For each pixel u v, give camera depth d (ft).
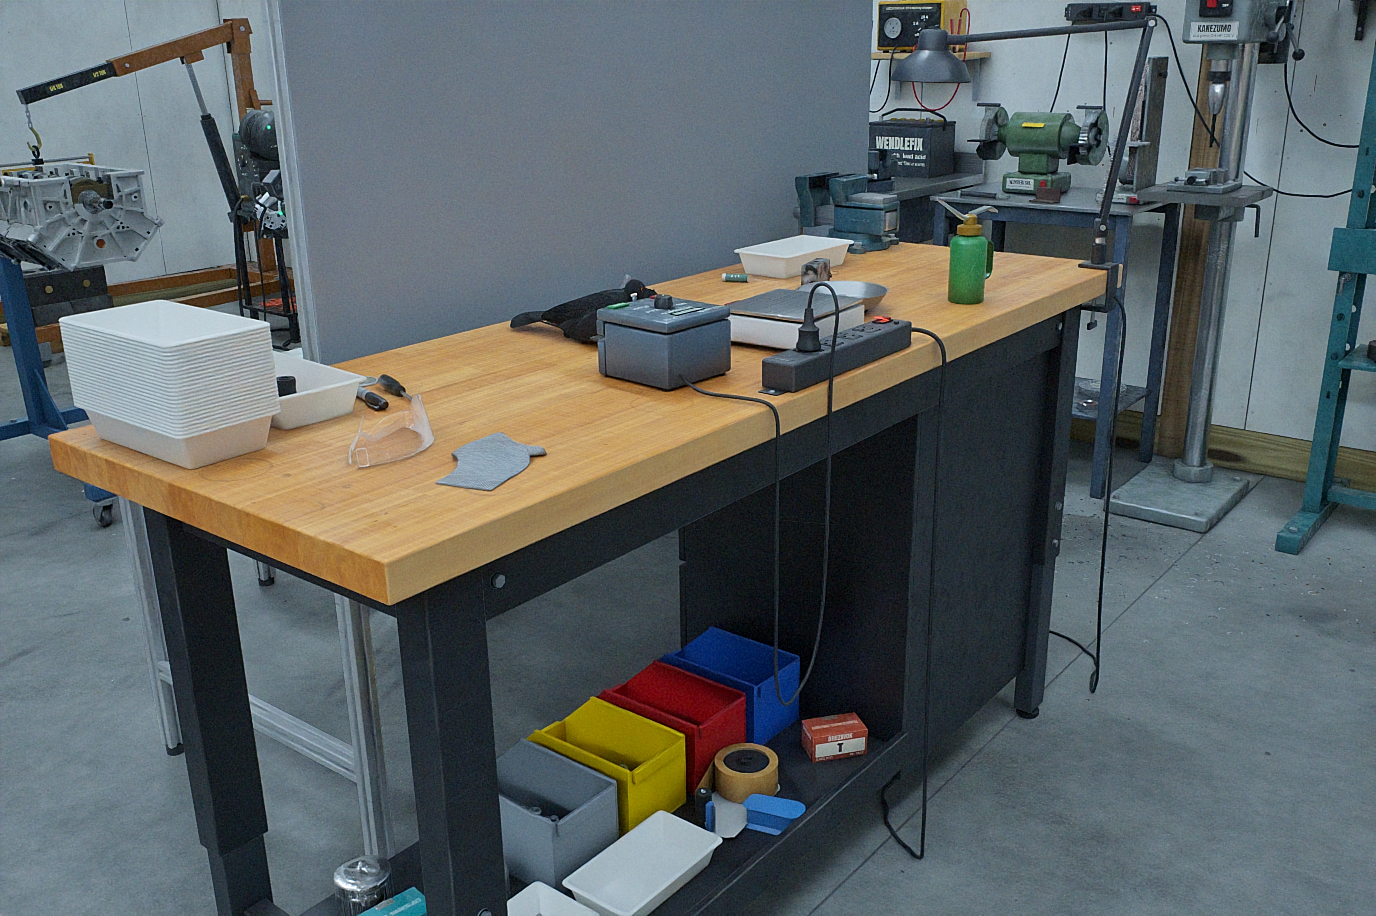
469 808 4.289
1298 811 7.611
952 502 7.097
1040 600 8.317
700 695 7.199
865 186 8.607
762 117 8.533
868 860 7.222
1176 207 12.739
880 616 7.055
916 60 7.408
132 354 4.290
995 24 13.726
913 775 8.034
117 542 11.927
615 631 10.016
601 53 7.172
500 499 4.053
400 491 4.137
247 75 21.243
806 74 8.853
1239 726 8.537
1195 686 9.059
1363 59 11.646
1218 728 8.517
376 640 9.926
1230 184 11.115
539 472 4.296
